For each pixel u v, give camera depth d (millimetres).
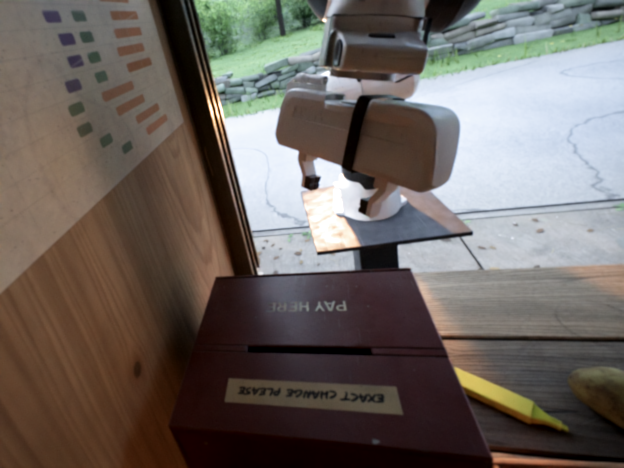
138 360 293
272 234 2379
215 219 542
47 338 208
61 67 251
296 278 360
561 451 348
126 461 261
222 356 296
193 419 253
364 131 345
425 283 581
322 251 835
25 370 191
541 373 416
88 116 273
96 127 281
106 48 311
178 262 394
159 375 322
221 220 564
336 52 310
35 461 189
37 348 200
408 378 241
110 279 272
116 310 274
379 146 331
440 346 255
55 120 238
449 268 1707
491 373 430
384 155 328
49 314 211
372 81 771
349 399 238
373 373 250
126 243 300
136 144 339
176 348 361
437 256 1799
